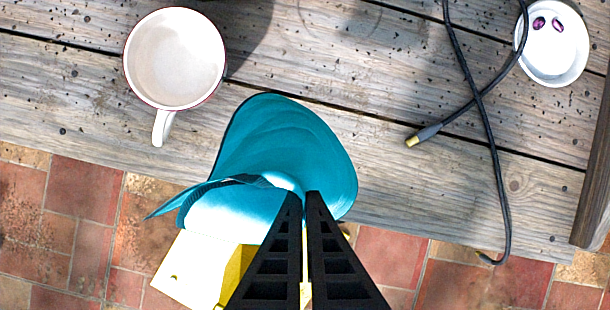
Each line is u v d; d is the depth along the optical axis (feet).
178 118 1.877
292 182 0.628
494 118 1.999
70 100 1.831
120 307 4.817
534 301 5.255
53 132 1.831
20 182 4.642
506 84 1.994
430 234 2.000
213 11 1.866
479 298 5.176
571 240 2.045
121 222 4.768
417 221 1.992
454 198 2.001
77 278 4.754
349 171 1.129
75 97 1.832
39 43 1.804
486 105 1.993
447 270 5.123
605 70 2.040
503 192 1.998
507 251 2.005
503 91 1.997
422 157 1.978
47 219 4.691
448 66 1.967
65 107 1.830
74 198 4.707
